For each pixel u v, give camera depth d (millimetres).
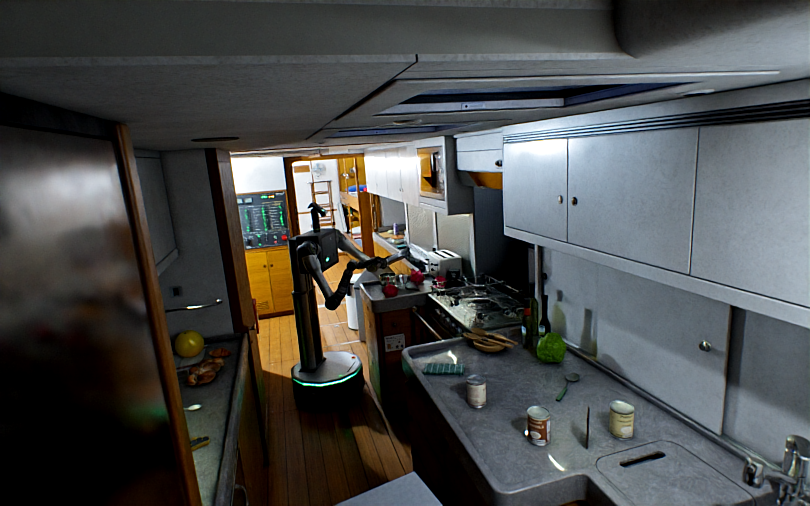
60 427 551
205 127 1190
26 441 481
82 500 580
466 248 3482
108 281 758
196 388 2145
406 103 1176
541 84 747
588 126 1670
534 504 1359
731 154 1164
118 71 465
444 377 2088
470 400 1832
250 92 661
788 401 1312
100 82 515
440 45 523
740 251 1174
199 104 749
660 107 1355
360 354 4514
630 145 1486
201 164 2511
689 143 1277
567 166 1819
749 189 1131
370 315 3380
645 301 1762
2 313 469
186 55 453
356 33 495
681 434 1578
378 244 5772
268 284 5639
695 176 1274
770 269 1107
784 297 1084
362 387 3776
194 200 2535
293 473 2860
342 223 8764
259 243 5529
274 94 696
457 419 1756
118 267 812
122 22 433
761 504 1260
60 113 671
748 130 1116
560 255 2302
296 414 3524
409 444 3067
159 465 892
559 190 1888
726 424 1515
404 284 3611
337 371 3634
